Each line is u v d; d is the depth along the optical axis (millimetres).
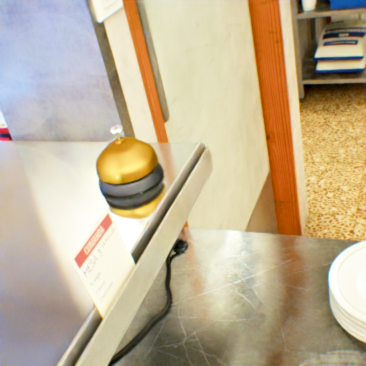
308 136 2816
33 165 801
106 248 527
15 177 781
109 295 525
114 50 779
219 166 1458
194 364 685
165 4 1114
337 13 2795
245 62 1643
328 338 679
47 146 846
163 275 835
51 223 663
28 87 814
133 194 675
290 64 1852
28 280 580
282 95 1794
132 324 762
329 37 3117
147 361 703
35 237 644
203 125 1338
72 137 841
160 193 672
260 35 1703
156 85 992
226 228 1533
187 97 1238
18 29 760
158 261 604
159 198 663
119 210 658
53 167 784
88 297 539
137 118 851
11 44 779
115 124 797
